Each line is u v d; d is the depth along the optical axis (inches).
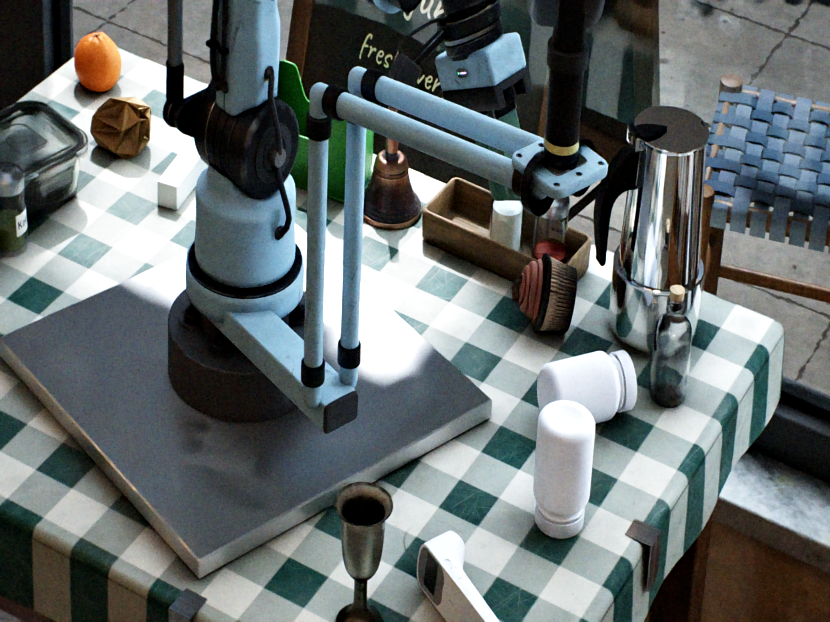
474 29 91.35
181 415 88.22
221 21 83.91
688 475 88.92
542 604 82.57
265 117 84.66
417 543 84.67
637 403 91.98
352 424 88.47
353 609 80.65
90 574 83.05
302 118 104.11
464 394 90.36
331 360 91.50
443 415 89.26
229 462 86.25
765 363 95.21
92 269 96.64
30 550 84.30
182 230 99.28
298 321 89.79
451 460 88.48
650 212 92.02
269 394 87.86
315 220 79.77
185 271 88.40
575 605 82.64
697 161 91.42
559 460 83.77
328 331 92.97
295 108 104.07
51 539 83.70
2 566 85.36
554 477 84.13
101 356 90.74
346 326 82.87
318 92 77.75
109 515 84.76
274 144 85.39
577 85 70.30
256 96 84.55
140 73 109.14
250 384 87.42
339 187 101.40
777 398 97.90
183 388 88.66
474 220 100.93
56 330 91.85
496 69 91.14
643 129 91.64
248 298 86.78
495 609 82.21
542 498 84.82
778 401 98.21
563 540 85.32
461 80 92.71
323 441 87.56
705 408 92.01
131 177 102.22
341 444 87.49
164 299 93.93
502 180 72.24
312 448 87.20
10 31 123.15
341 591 82.42
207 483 85.24
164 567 82.79
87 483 86.07
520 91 92.37
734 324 96.56
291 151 86.37
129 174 102.39
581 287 97.92
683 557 99.37
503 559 84.30
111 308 93.22
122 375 89.89
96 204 100.40
